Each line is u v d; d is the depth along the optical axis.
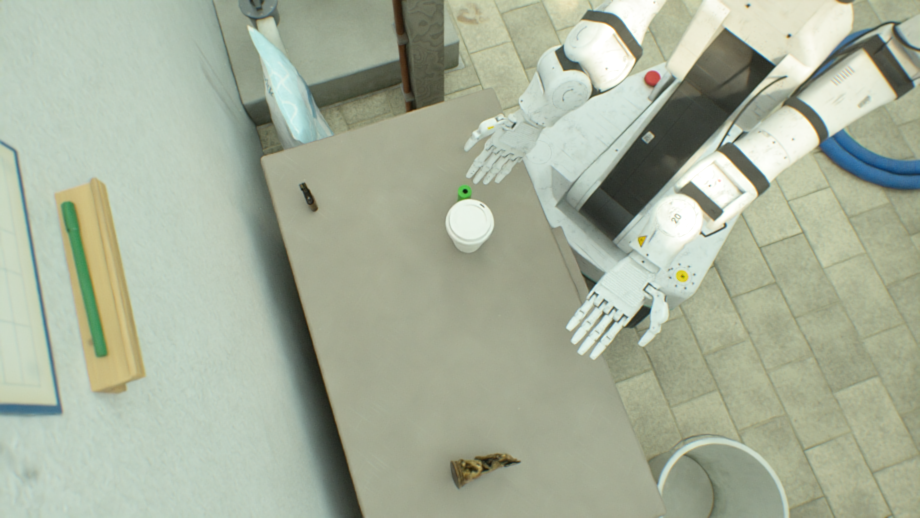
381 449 1.121
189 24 1.401
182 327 0.748
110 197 0.666
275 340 1.210
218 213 1.098
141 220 0.731
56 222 0.537
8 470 0.382
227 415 0.802
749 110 1.034
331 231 1.232
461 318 1.188
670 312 1.752
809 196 1.855
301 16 1.836
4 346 0.409
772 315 1.754
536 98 1.025
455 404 1.144
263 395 0.999
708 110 1.103
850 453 1.655
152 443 0.577
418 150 1.283
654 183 1.261
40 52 0.615
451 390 1.151
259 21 1.621
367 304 1.193
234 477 0.754
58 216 0.542
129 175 0.740
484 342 1.176
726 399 1.688
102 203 0.543
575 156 1.467
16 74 0.553
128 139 0.777
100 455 0.486
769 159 0.907
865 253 1.813
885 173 1.833
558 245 1.247
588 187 1.367
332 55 1.802
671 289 1.385
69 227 0.528
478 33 1.991
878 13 2.035
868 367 1.717
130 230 0.689
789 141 0.900
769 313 1.755
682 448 1.375
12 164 0.490
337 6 1.847
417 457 1.118
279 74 1.382
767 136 0.911
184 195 0.933
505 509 1.096
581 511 1.097
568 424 1.137
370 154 1.279
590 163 1.462
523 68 1.963
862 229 1.828
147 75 0.948
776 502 1.368
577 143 1.476
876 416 1.682
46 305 0.481
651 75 1.509
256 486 0.822
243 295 1.082
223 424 0.777
